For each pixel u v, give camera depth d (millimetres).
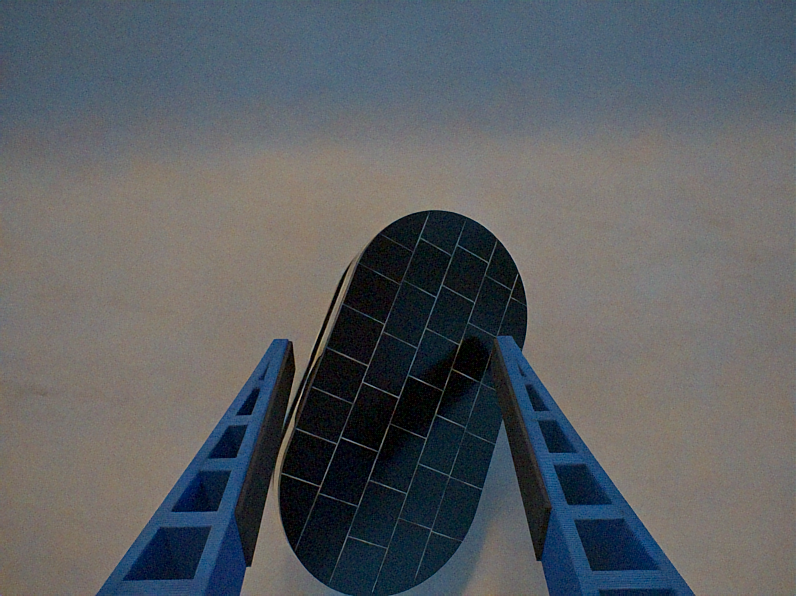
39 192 186
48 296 178
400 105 202
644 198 198
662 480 174
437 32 210
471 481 148
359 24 209
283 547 164
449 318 150
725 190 200
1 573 158
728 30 218
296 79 202
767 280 193
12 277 179
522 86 206
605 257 192
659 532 171
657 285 190
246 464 105
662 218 196
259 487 110
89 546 161
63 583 158
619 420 178
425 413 144
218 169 192
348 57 205
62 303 178
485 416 152
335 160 195
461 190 195
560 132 202
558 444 116
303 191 191
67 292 179
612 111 206
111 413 170
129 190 188
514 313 159
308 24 208
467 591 164
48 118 193
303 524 128
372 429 137
